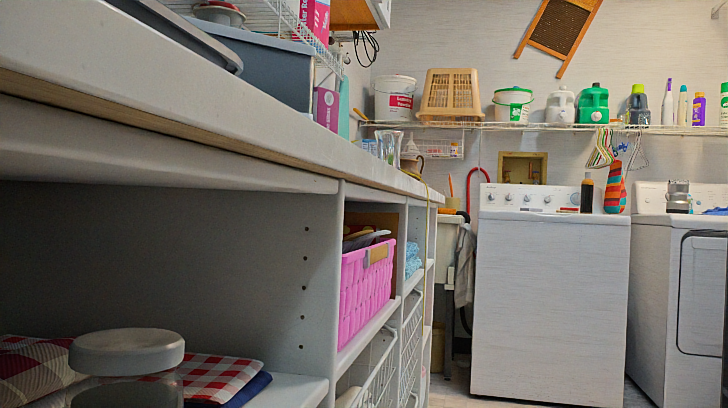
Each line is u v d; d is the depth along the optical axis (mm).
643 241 2959
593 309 2601
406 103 3387
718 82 3307
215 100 252
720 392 2497
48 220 671
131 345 335
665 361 2547
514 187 3269
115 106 196
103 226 658
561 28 3460
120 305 653
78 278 663
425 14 3625
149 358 327
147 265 647
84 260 662
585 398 2602
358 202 1226
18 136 181
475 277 2704
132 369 321
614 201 3010
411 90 3412
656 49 3371
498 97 3332
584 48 3446
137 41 193
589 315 2604
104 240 658
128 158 240
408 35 3643
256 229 624
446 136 3590
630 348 3105
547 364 2635
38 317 672
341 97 2548
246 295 625
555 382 2627
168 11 244
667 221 2601
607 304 2591
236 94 274
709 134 3304
